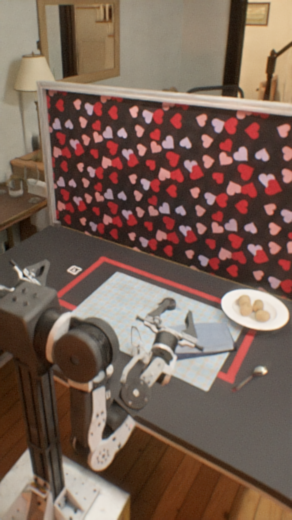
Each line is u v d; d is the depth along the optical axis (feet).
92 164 6.207
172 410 3.824
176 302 5.209
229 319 4.910
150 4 11.787
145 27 11.862
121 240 6.459
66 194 6.765
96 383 2.627
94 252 6.330
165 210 5.769
